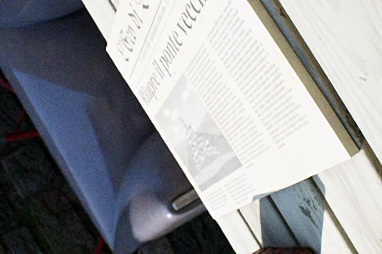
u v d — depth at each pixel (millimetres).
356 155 332
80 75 1305
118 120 1294
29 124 2622
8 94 2606
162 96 537
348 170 347
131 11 496
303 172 380
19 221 2547
